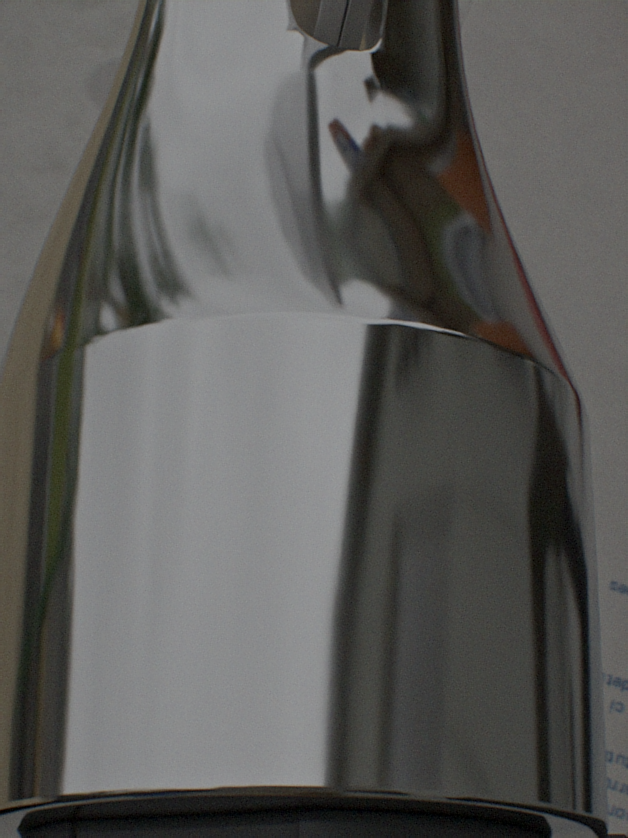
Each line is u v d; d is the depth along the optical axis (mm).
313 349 124
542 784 121
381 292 128
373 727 115
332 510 120
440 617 120
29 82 329
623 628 278
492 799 117
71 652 121
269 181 137
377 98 148
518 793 119
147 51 146
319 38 149
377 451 122
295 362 123
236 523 120
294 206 135
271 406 122
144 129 141
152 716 116
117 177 139
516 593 124
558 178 329
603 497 291
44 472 128
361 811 118
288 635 117
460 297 132
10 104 326
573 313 312
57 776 118
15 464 132
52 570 124
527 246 319
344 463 121
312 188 137
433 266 134
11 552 129
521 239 319
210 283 128
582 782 125
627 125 338
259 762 114
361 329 125
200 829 120
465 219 144
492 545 124
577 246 320
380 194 140
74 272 135
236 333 124
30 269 304
